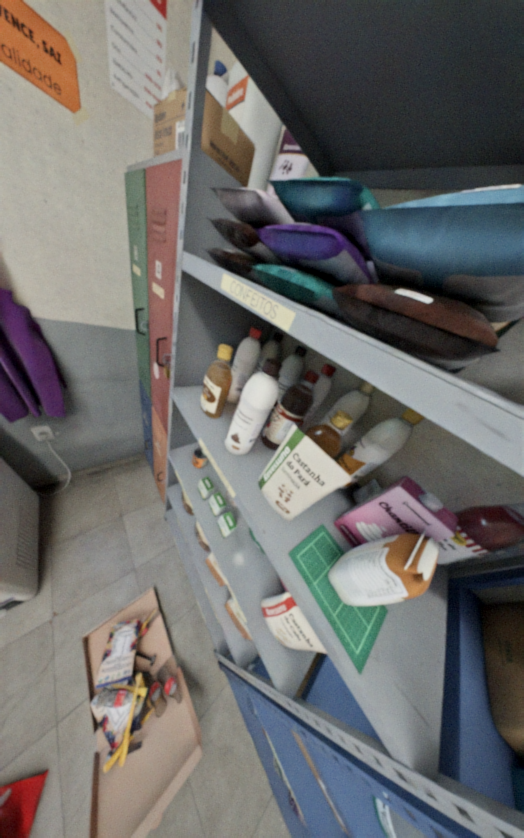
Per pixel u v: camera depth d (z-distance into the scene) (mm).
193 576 1141
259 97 433
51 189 592
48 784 621
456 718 254
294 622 439
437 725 240
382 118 307
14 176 542
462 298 184
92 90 524
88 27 467
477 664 310
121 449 1531
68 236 673
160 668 878
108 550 1181
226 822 672
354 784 373
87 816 603
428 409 141
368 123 324
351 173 446
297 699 432
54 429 1108
